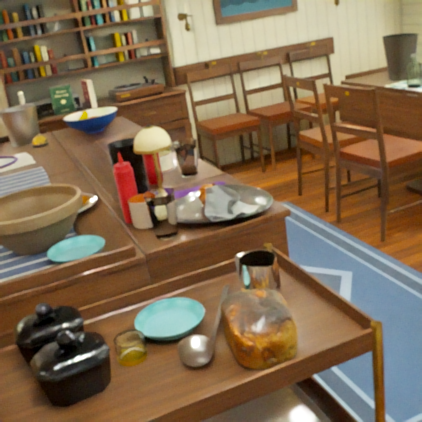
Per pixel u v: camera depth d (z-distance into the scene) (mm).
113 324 1204
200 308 1174
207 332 1121
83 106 4267
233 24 4746
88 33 4315
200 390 957
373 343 993
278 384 937
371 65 5386
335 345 961
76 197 1461
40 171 2302
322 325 1082
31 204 1609
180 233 1462
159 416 864
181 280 1290
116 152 1632
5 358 1142
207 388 959
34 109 2870
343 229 3415
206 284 1309
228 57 4791
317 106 3439
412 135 3478
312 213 3725
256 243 1497
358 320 1056
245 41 4832
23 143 2871
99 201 1818
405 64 3693
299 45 5010
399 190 3875
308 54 5031
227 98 4834
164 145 1552
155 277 1412
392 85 3637
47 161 2466
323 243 3262
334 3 4920
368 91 2882
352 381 2113
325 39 5090
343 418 1236
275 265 1136
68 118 2965
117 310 1250
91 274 1331
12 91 4230
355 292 2705
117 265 1350
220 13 4649
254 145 4982
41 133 3112
